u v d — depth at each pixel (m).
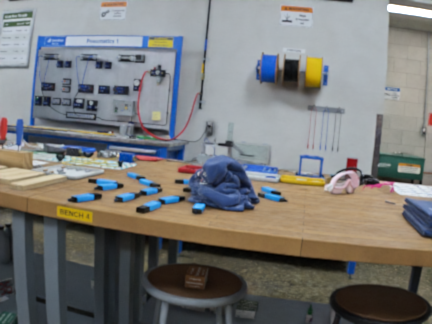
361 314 1.233
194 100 3.872
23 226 1.215
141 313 1.957
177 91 4.005
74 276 2.363
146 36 4.025
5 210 4.360
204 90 4.111
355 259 1.004
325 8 3.851
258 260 3.702
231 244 1.060
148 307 2.096
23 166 1.579
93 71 4.135
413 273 2.227
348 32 3.826
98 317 1.830
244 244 1.054
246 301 2.190
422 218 1.167
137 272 1.906
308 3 3.878
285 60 3.724
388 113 6.018
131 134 3.921
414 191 1.997
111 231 1.918
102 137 3.626
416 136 5.956
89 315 2.336
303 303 2.305
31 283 1.256
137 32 4.205
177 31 4.127
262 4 3.959
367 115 3.840
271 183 1.910
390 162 5.473
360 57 3.820
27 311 1.237
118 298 1.982
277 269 3.499
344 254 1.009
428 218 1.097
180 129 4.176
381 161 5.496
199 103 4.069
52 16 4.382
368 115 3.838
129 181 1.625
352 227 1.172
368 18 3.781
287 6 3.915
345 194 1.760
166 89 4.004
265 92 4.004
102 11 4.263
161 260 3.476
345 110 3.876
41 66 4.259
